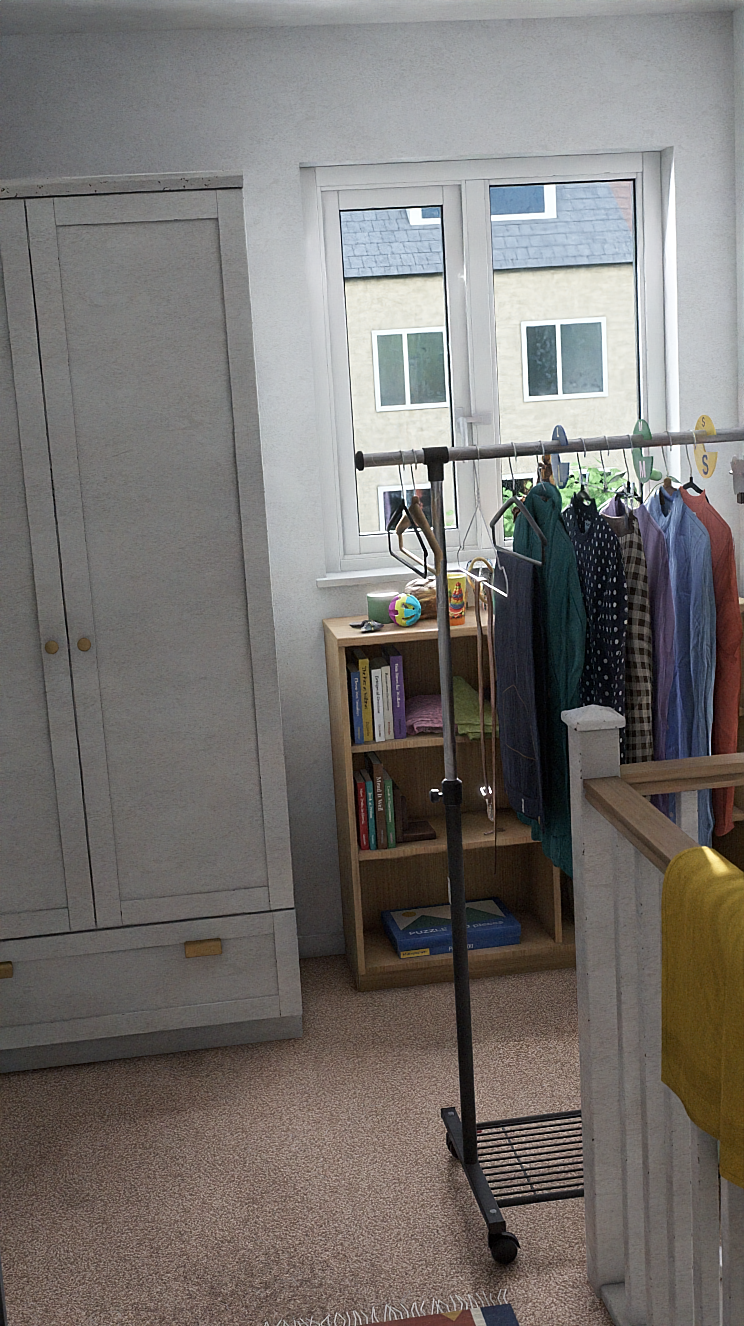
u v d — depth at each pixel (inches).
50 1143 136.78
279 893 149.82
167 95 156.06
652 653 110.18
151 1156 133.51
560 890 177.20
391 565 172.38
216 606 144.03
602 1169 108.27
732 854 172.23
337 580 166.58
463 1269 114.59
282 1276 115.08
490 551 173.75
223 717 146.07
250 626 144.57
